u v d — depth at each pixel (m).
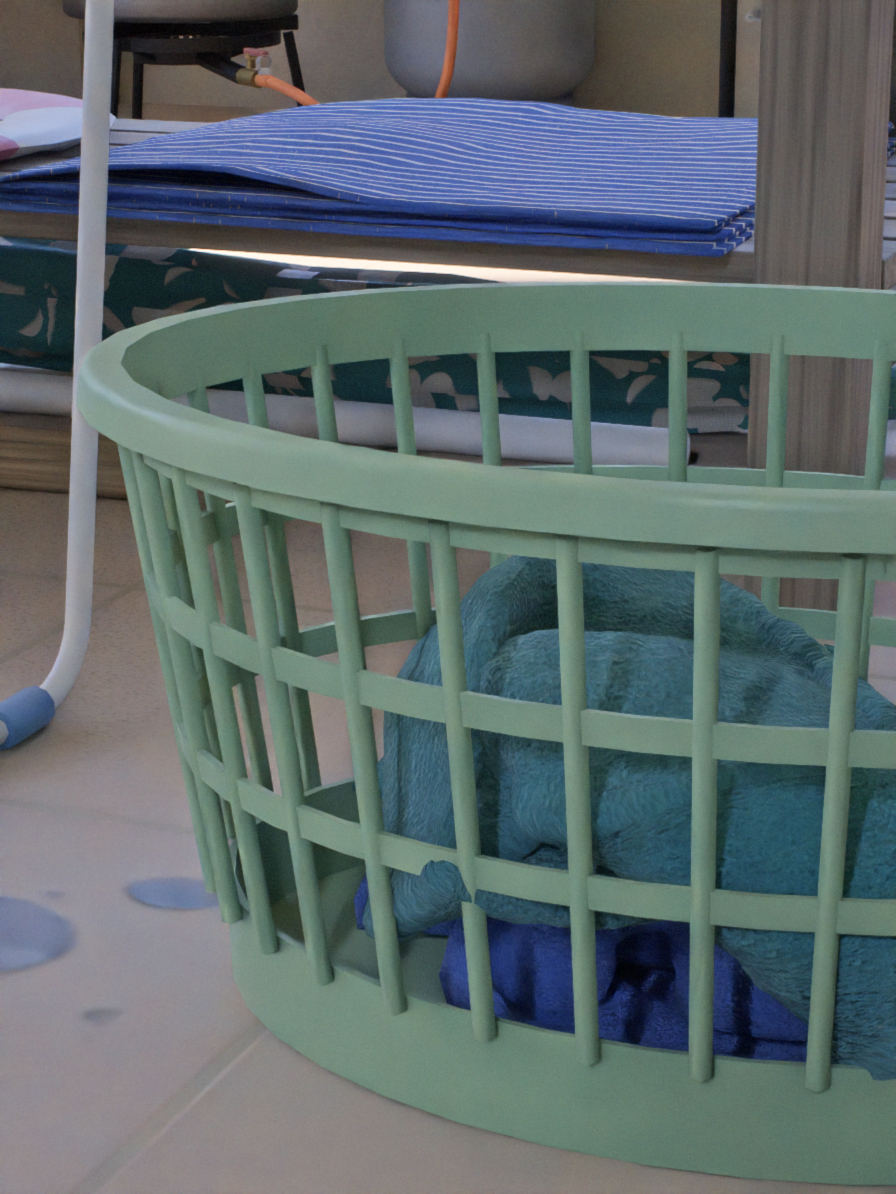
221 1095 0.935
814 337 1.100
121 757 1.269
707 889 0.832
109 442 1.824
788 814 0.846
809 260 1.415
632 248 1.495
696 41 3.734
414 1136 0.906
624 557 0.796
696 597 0.793
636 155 1.771
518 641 0.910
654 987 0.993
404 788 0.918
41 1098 0.934
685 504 0.775
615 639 0.901
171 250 2.072
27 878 1.126
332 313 1.088
